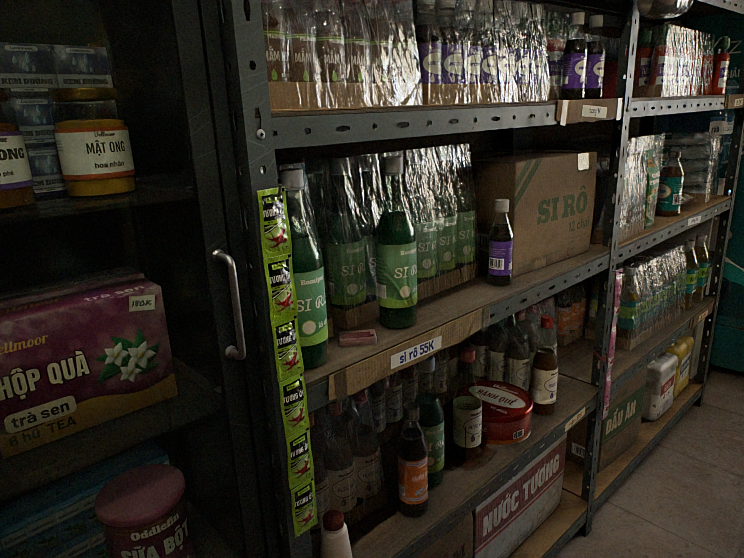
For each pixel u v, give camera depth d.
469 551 1.325
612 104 1.252
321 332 0.808
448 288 1.163
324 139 0.714
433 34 0.899
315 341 0.804
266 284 0.692
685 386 2.310
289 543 0.806
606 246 1.446
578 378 1.613
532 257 1.239
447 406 1.494
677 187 1.749
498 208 1.121
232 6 0.593
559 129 1.831
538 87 1.109
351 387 0.833
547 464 1.536
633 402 1.857
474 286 1.168
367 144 1.256
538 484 1.518
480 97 1.000
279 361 0.709
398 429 1.373
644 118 2.276
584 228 1.357
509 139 1.588
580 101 1.149
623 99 1.301
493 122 0.960
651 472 1.944
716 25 2.283
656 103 1.431
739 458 1.997
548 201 1.230
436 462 1.153
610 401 1.737
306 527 0.800
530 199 1.188
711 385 2.514
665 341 1.859
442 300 1.091
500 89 1.032
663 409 2.099
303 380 0.742
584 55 1.199
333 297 0.970
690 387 2.311
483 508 1.332
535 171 1.180
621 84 1.325
